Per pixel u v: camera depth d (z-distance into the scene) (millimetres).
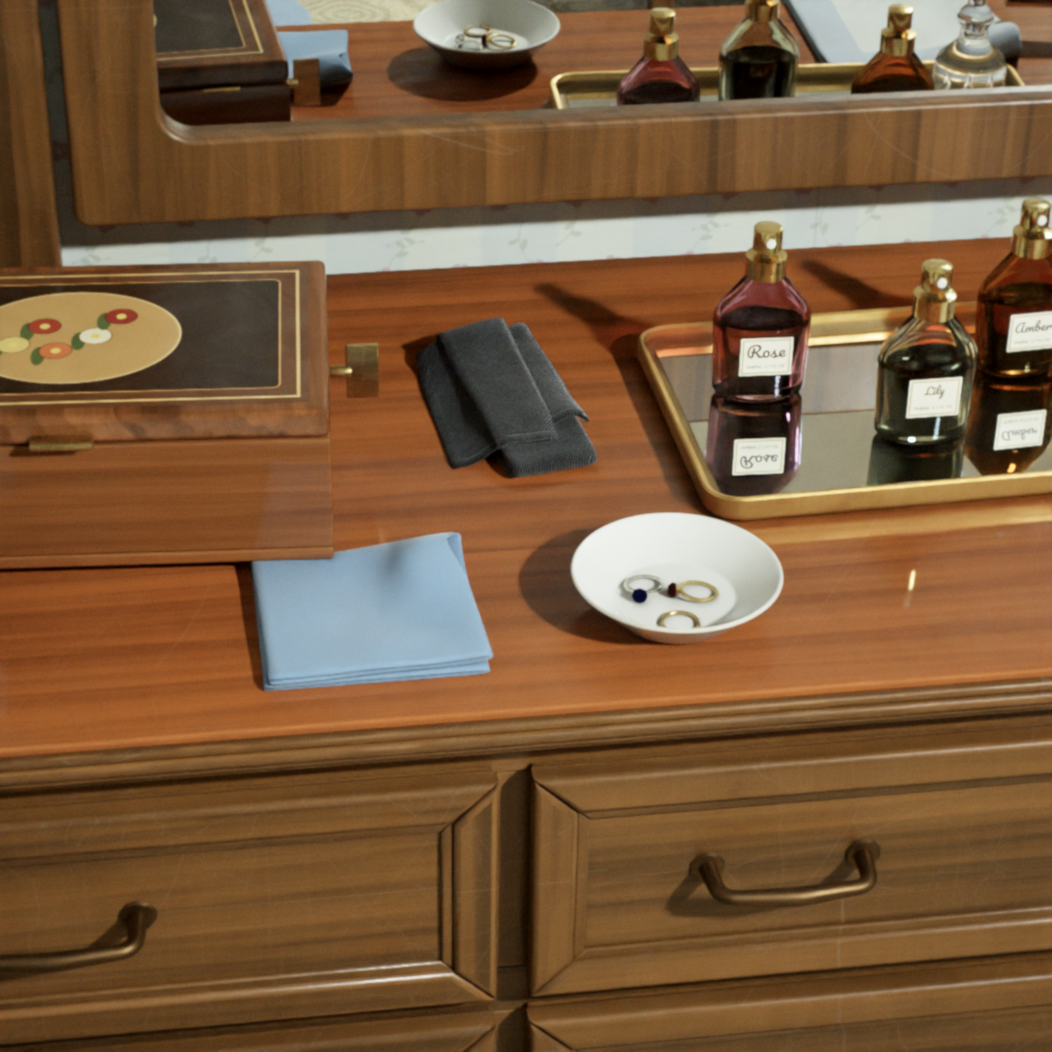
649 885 1398
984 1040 1498
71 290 1450
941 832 1407
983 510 1460
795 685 1322
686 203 1725
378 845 1356
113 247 1682
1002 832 1414
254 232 1691
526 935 1423
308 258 1707
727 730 1325
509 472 1482
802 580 1400
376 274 1683
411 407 1545
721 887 1376
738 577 1381
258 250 1698
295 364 1385
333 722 1291
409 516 1447
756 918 1422
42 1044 1415
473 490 1470
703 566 1394
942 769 1376
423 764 1350
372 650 1327
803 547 1426
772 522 1447
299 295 1449
